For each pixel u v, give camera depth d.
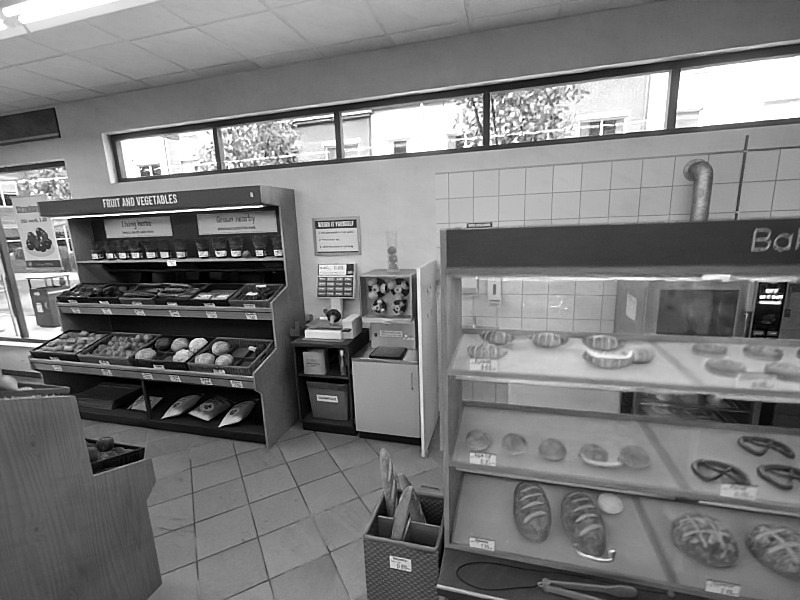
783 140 2.570
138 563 1.929
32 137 4.300
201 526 2.457
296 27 2.740
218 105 3.626
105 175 4.153
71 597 1.630
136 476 1.909
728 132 2.640
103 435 3.614
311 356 3.360
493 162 3.081
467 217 3.221
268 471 2.983
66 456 1.601
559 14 2.714
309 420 3.496
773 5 2.447
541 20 2.785
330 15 2.601
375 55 3.156
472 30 2.894
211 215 3.869
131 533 1.889
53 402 1.551
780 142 2.576
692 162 2.717
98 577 1.738
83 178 4.243
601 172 2.891
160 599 1.980
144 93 3.815
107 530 1.774
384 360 3.104
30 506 1.482
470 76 2.998
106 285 4.071
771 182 2.631
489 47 2.923
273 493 2.734
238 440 3.436
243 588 2.022
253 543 2.308
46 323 7.942
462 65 2.998
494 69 2.944
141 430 3.678
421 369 2.903
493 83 3.029
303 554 2.217
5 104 4.073
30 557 1.486
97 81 3.559
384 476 1.736
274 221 3.692
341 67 3.249
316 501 2.638
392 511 1.730
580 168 2.923
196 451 3.291
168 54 3.072
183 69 3.369
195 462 3.136
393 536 1.548
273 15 2.569
